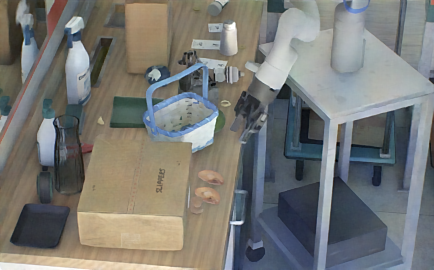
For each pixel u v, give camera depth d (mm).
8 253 2755
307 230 3739
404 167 4567
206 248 2781
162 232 2740
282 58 2869
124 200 2756
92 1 3807
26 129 3045
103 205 2739
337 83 3406
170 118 3151
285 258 3795
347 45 3405
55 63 3338
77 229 2836
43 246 2760
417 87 3393
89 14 3774
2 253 2757
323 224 3488
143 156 2918
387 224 4258
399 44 4057
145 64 3448
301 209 3802
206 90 3111
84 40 3640
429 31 4055
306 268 3706
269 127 4355
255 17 3786
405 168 4404
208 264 2731
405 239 3720
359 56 3445
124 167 2870
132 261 2736
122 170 2858
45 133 3006
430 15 3987
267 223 3900
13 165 2930
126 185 2805
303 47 3586
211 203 2932
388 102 3338
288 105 4672
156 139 3072
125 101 3311
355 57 3434
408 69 3480
